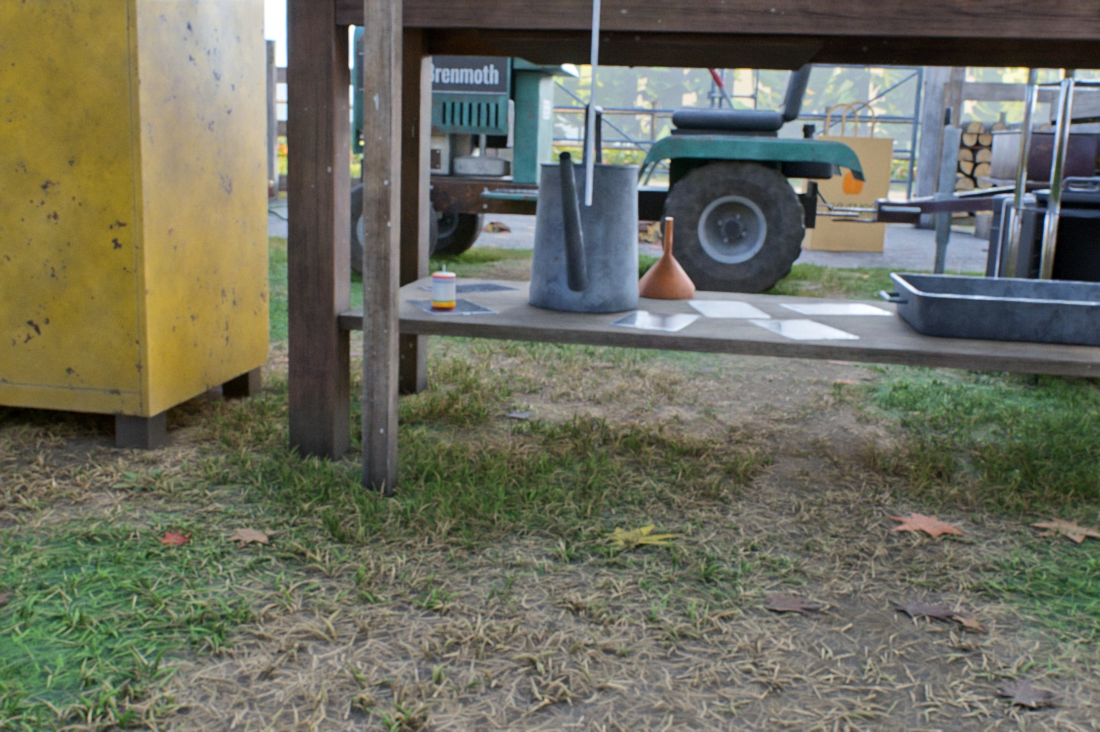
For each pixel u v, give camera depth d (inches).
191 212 74.92
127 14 66.58
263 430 75.33
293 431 70.92
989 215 299.85
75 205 69.37
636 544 57.57
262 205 86.51
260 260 86.80
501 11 64.20
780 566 55.06
